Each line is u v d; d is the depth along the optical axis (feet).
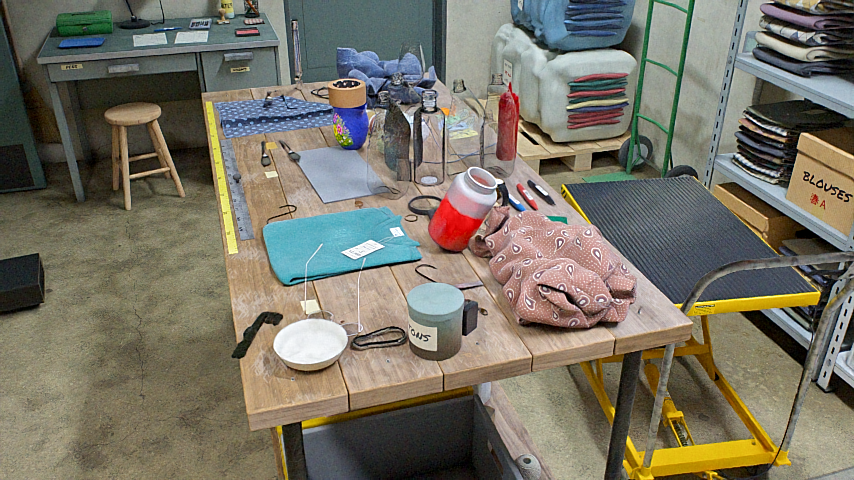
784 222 8.882
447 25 14.616
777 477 7.160
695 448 7.007
